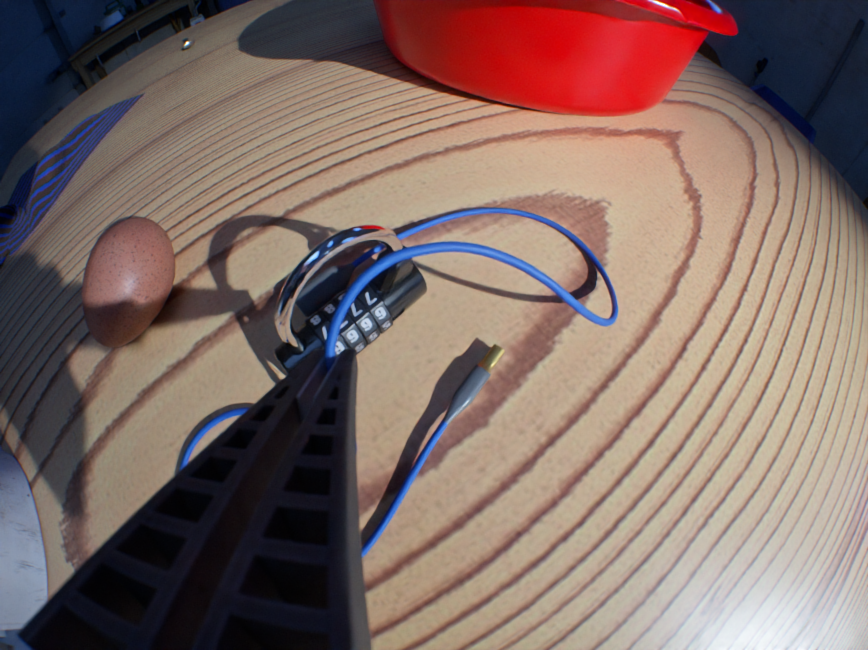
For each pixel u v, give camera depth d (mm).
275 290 193
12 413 149
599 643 116
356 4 433
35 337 178
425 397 169
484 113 266
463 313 187
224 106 289
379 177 230
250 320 185
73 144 289
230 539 50
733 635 104
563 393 169
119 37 996
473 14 187
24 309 190
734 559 126
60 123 372
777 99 667
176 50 422
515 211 213
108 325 143
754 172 264
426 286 175
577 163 242
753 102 363
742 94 370
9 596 64
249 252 205
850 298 201
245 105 286
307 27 386
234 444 71
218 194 229
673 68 207
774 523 130
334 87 290
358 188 226
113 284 139
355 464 79
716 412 163
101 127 314
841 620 80
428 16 206
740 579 120
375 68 306
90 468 143
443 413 166
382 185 227
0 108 790
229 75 327
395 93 281
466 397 161
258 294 192
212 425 157
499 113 267
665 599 122
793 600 104
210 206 224
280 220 215
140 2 1089
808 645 81
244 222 216
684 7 129
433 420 164
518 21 181
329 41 351
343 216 216
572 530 142
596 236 211
